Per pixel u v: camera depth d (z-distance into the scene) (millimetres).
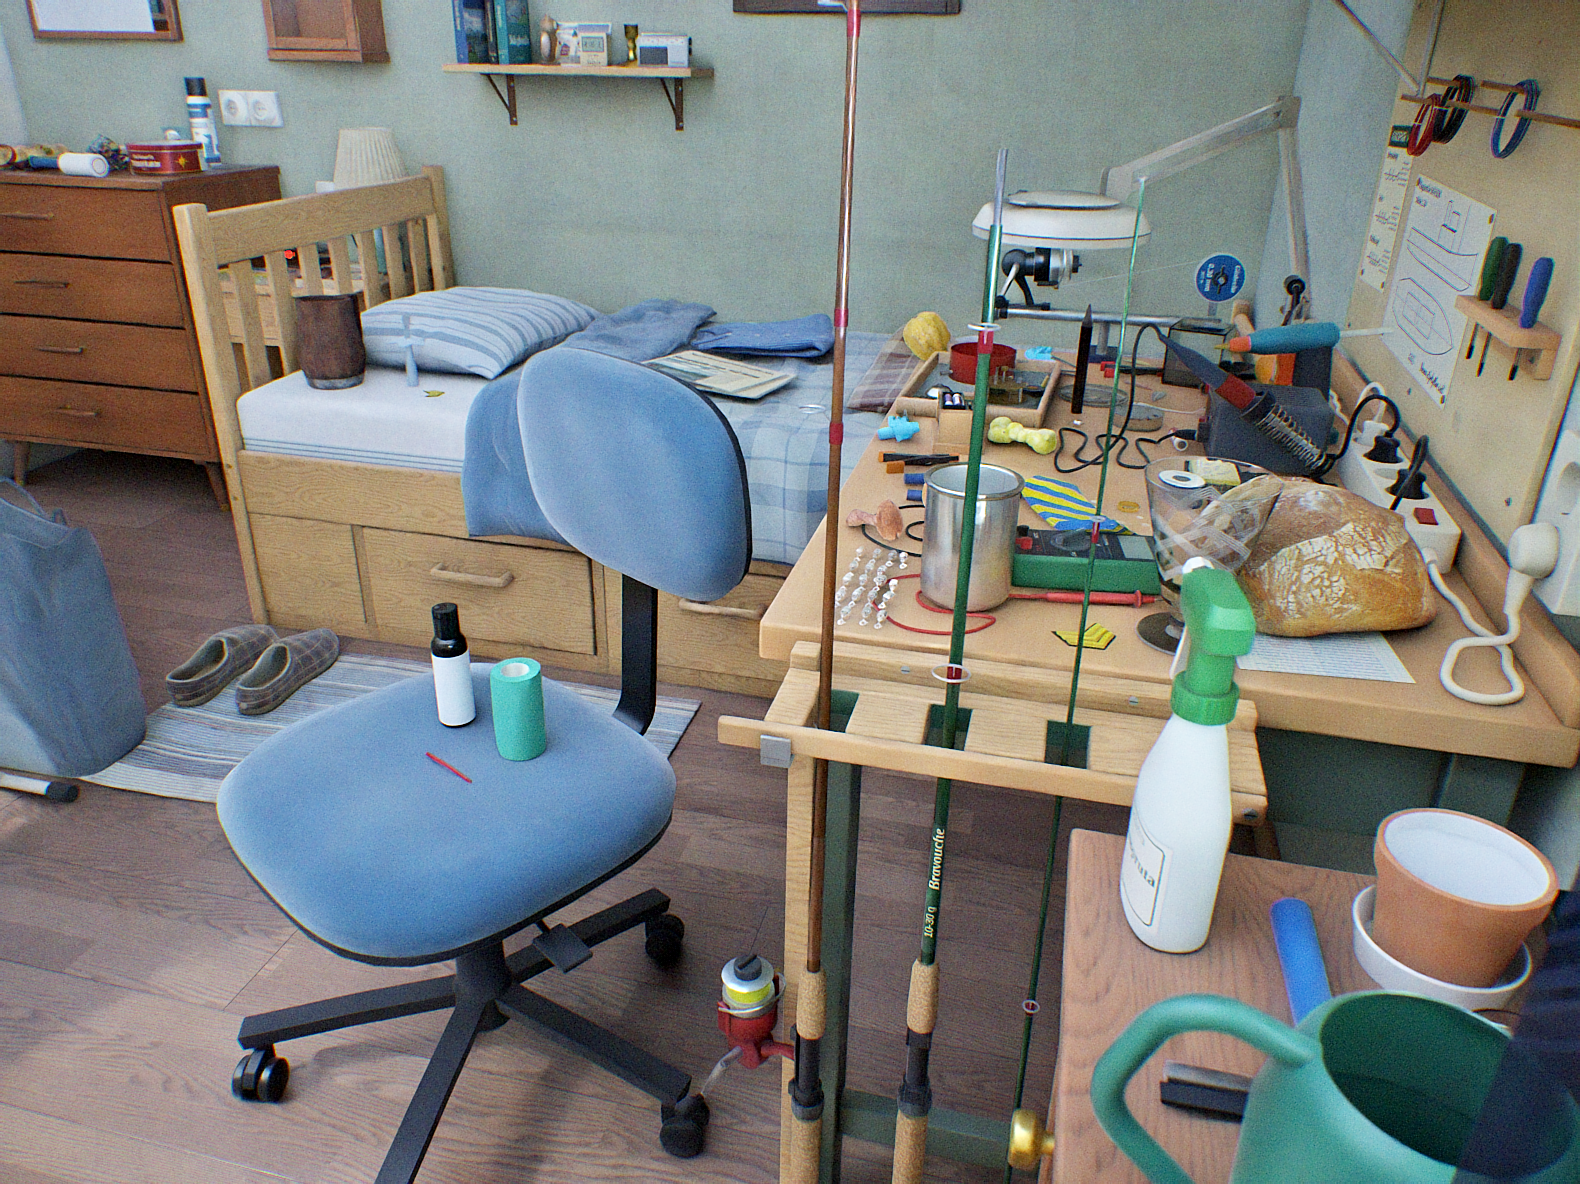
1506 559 1016
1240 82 2462
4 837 1835
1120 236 1166
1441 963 579
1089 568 785
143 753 2040
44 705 1897
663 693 2275
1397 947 595
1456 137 1262
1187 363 1185
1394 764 883
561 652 2349
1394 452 1199
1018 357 1756
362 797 1187
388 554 2347
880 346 2660
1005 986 1574
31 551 1807
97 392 3009
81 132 3212
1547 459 948
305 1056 1448
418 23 2853
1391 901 591
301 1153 1321
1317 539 898
